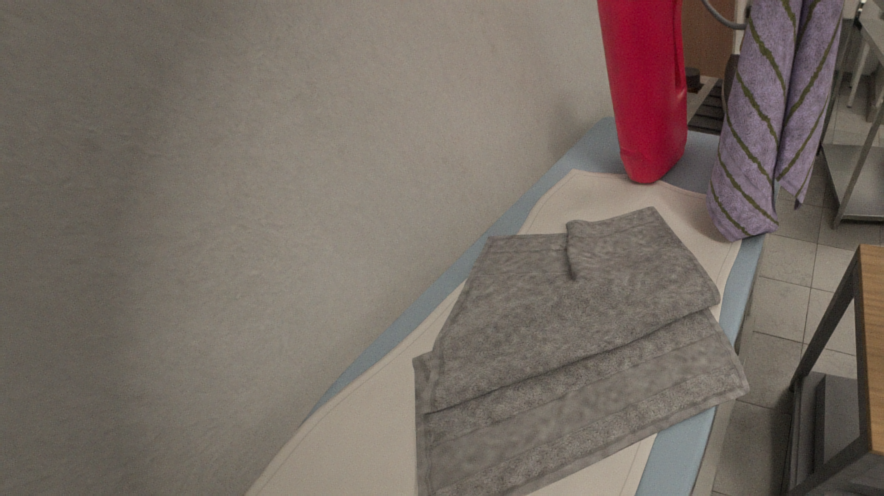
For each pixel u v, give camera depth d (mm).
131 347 261
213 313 296
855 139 2493
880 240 1863
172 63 249
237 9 271
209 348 299
